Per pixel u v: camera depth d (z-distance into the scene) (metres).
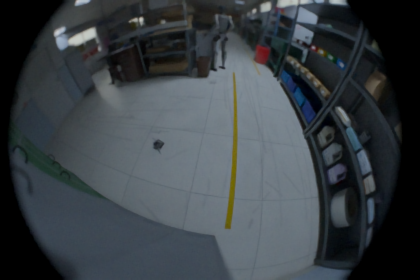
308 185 0.831
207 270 0.176
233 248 0.609
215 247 0.383
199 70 1.821
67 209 0.147
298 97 1.330
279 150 1.075
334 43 0.556
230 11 8.165
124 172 0.947
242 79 1.908
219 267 0.196
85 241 0.096
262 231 0.665
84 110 1.625
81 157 1.006
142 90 1.756
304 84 1.504
